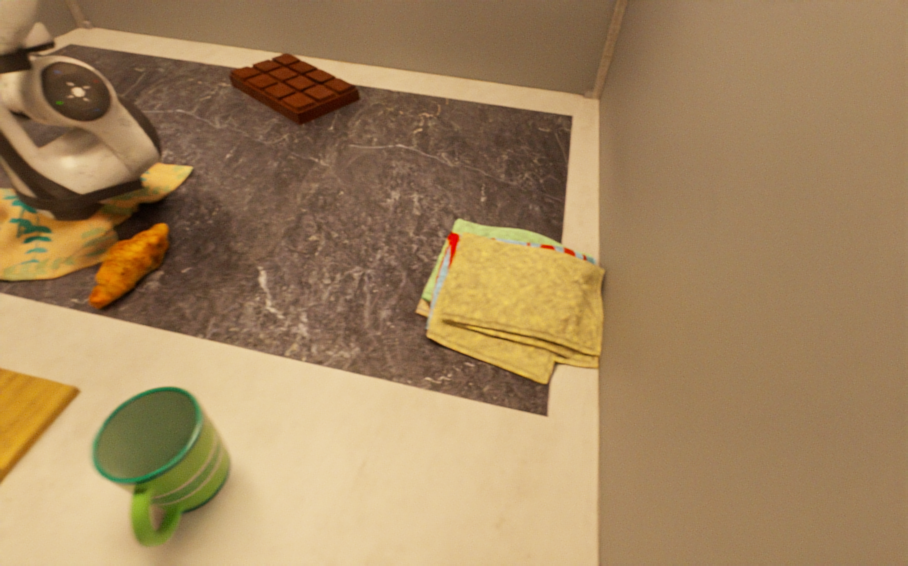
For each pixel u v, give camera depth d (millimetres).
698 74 425
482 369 588
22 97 567
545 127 1032
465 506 475
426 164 909
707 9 434
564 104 1118
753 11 330
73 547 435
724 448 258
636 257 520
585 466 509
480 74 1180
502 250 651
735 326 271
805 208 226
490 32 1103
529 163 927
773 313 236
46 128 943
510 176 892
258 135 958
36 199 582
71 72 553
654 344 406
